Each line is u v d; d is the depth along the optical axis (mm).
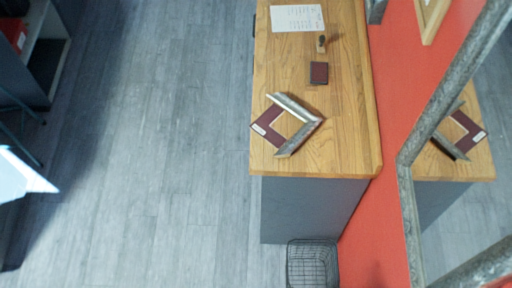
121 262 2132
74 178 2350
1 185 1988
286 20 1691
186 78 2684
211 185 2336
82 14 2945
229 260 2142
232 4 2997
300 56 1604
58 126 2510
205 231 2212
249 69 2721
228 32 2870
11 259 2133
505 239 605
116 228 2216
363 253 1545
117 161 2402
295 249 2171
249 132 2498
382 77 1370
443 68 899
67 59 2753
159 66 2728
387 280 1244
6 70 2198
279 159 1396
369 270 1452
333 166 1385
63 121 2527
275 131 1445
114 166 2387
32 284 2076
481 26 678
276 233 1949
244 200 2296
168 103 2592
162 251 2161
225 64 2739
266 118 1469
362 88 1535
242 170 2381
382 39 1381
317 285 2086
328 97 1515
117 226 2221
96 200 2289
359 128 1454
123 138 2474
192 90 2640
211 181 2348
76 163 2394
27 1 2367
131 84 2659
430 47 974
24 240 2181
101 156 2417
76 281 2085
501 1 626
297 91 1526
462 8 817
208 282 2089
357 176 1390
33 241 2179
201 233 2207
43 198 2292
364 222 1547
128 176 2358
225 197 2303
